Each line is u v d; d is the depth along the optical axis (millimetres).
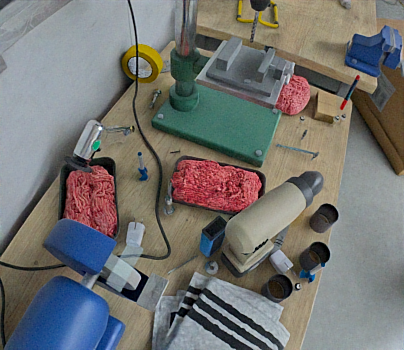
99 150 732
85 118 834
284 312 598
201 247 634
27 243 641
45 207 692
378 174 1856
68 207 671
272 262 636
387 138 1897
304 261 632
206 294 584
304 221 713
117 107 874
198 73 723
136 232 642
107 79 861
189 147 809
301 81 937
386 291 1446
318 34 1062
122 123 842
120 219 690
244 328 548
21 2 234
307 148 833
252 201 700
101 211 667
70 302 412
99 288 603
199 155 797
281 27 1063
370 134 2043
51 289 424
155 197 725
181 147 808
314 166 801
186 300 583
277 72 632
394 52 857
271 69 668
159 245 663
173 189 722
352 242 1593
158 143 811
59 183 729
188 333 543
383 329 1339
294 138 849
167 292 610
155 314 580
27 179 688
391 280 1479
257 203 477
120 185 737
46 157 731
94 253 419
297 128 871
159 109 836
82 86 762
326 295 1433
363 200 1743
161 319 575
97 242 427
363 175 1843
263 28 1047
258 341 533
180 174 731
